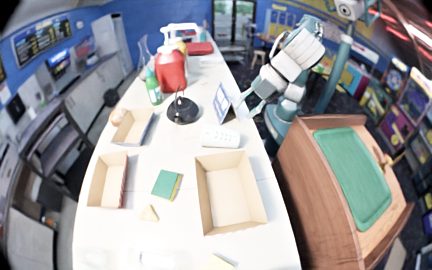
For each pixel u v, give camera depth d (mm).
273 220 311
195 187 370
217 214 298
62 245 664
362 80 2423
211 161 356
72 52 1425
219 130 413
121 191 318
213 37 4863
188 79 773
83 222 257
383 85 1792
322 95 550
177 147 455
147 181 373
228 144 419
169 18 2670
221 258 252
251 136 490
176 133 495
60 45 1041
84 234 234
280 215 318
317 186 363
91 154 1362
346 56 362
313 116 464
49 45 750
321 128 513
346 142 455
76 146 1500
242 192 333
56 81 1040
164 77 599
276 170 653
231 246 273
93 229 253
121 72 2895
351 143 452
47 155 752
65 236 762
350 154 415
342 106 2532
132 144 418
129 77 3268
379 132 1955
